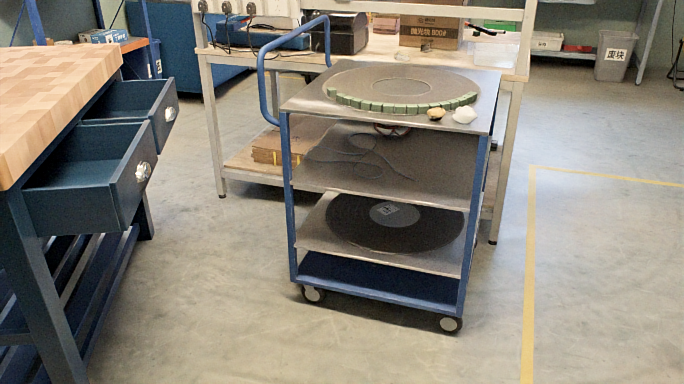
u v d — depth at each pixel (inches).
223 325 76.99
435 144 79.87
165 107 74.75
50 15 129.15
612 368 69.44
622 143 134.10
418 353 72.08
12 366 64.91
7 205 47.77
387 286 76.08
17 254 50.42
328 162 74.52
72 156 66.57
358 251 73.04
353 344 73.61
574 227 99.64
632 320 77.39
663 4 182.72
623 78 183.49
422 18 91.52
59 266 66.29
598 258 90.95
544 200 108.67
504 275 86.99
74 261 66.81
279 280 86.12
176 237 97.23
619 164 123.39
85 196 51.40
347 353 72.15
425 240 75.12
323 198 86.07
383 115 62.27
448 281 77.01
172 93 80.08
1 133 49.84
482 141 58.44
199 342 74.01
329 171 72.05
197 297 82.46
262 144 107.62
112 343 73.82
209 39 154.36
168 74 158.45
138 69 150.14
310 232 77.27
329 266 80.30
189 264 89.98
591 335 74.80
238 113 153.94
